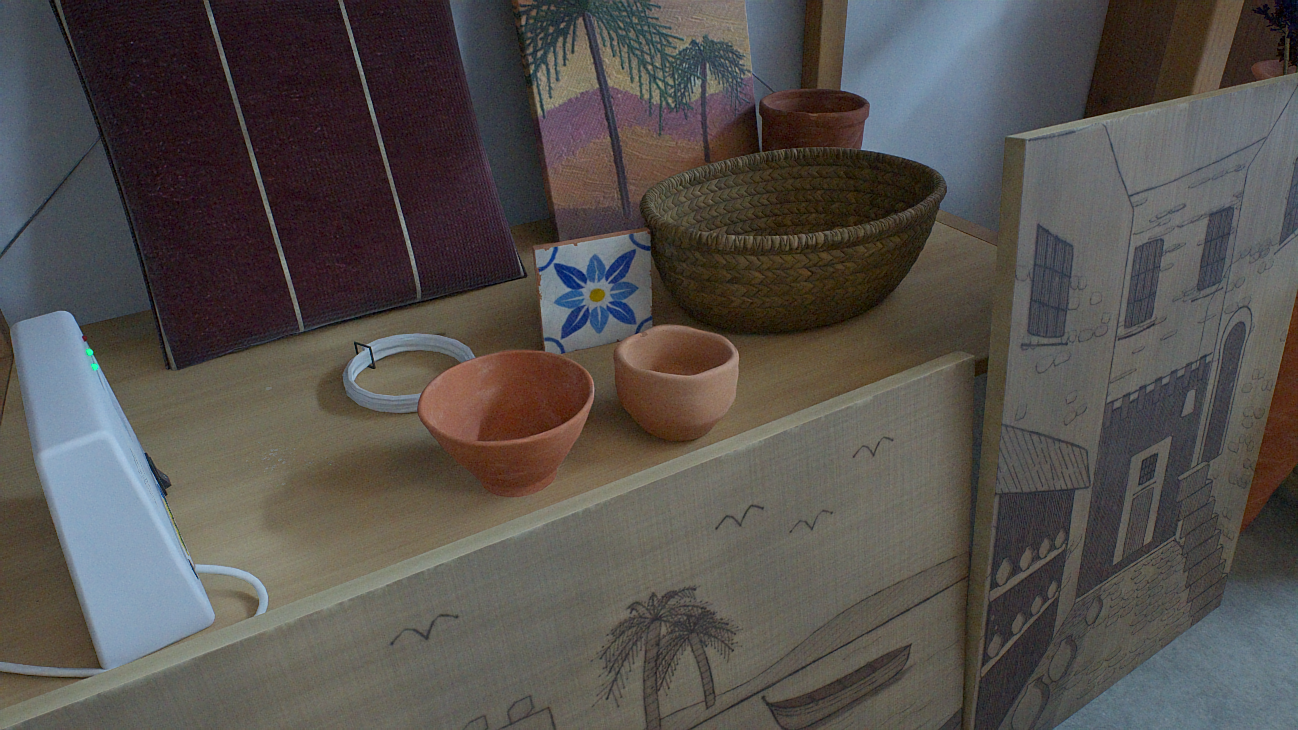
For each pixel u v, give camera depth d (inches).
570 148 35.07
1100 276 26.02
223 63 26.94
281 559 20.09
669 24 35.92
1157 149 25.46
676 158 37.63
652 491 20.82
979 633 29.38
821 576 24.83
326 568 19.80
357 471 23.02
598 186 36.10
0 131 27.48
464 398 22.82
